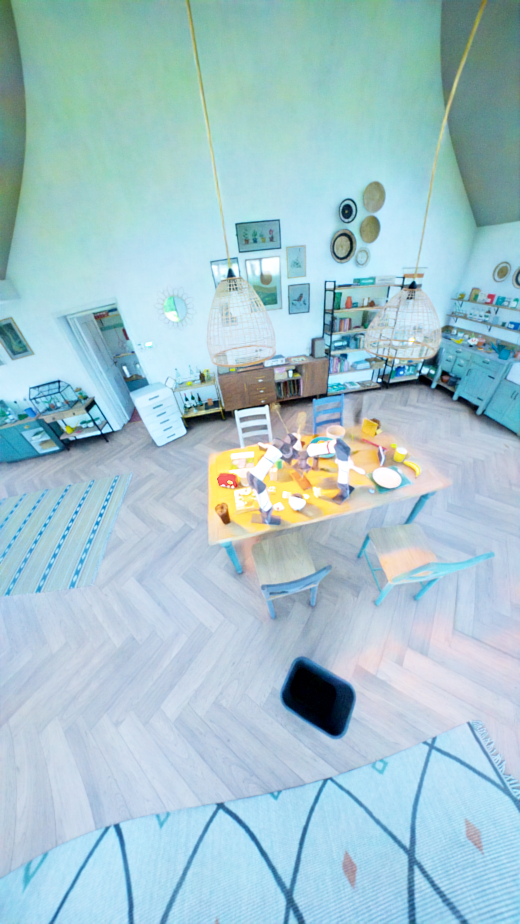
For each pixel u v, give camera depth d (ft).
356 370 12.721
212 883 2.470
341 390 13.507
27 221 6.927
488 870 2.392
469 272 10.573
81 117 5.650
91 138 5.964
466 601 4.859
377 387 14.071
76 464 11.268
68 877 2.633
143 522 7.951
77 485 9.917
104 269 8.578
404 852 2.470
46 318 9.201
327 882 2.398
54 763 3.367
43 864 2.718
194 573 6.347
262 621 5.239
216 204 7.898
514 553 5.451
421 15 5.600
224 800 2.971
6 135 5.295
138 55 5.199
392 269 10.413
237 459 6.313
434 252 10.051
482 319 10.681
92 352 11.380
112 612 5.658
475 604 4.765
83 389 11.669
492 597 4.788
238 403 12.356
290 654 4.656
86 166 6.375
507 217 7.901
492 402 9.990
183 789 3.097
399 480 4.993
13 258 7.518
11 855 2.811
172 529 7.600
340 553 6.322
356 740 3.402
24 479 10.796
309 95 6.099
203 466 9.988
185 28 5.093
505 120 5.987
